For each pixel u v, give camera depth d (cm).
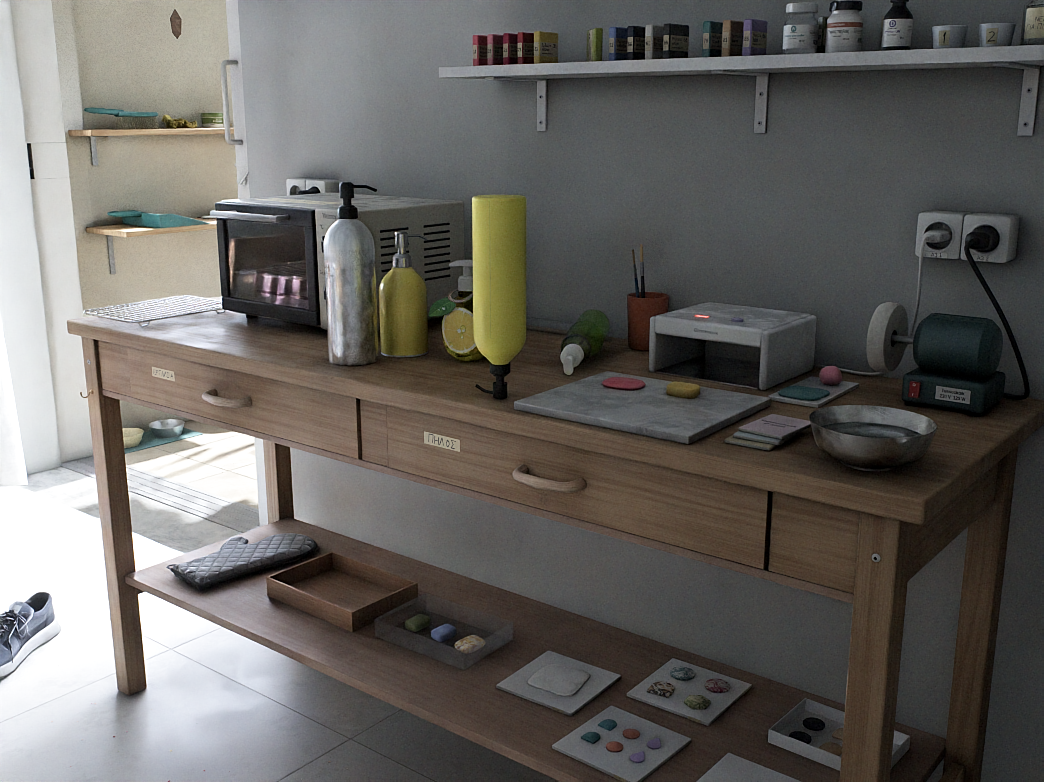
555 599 221.9
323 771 204.2
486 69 185.4
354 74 228.7
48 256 368.8
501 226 145.1
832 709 170.3
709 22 164.1
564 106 197.4
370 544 241.2
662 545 137.7
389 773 203.6
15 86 349.6
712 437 135.8
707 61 159.8
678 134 184.2
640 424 137.2
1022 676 165.6
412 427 161.4
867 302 169.4
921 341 148.1
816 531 123.9
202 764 206.5
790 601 188.0
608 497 141.1
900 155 161.9
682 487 133.7
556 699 176.0
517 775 202.9
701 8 177.2
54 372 376.7
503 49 188.9
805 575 125.9
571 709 173.1
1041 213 151.5
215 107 427.3
